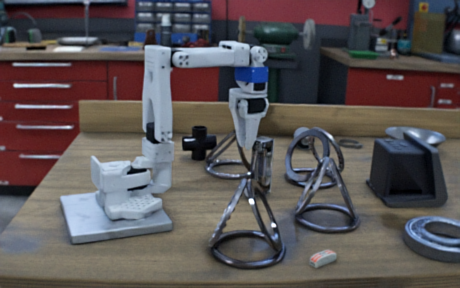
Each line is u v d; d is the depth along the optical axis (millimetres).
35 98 2715
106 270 615
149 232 717
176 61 716
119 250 667
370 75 2803
